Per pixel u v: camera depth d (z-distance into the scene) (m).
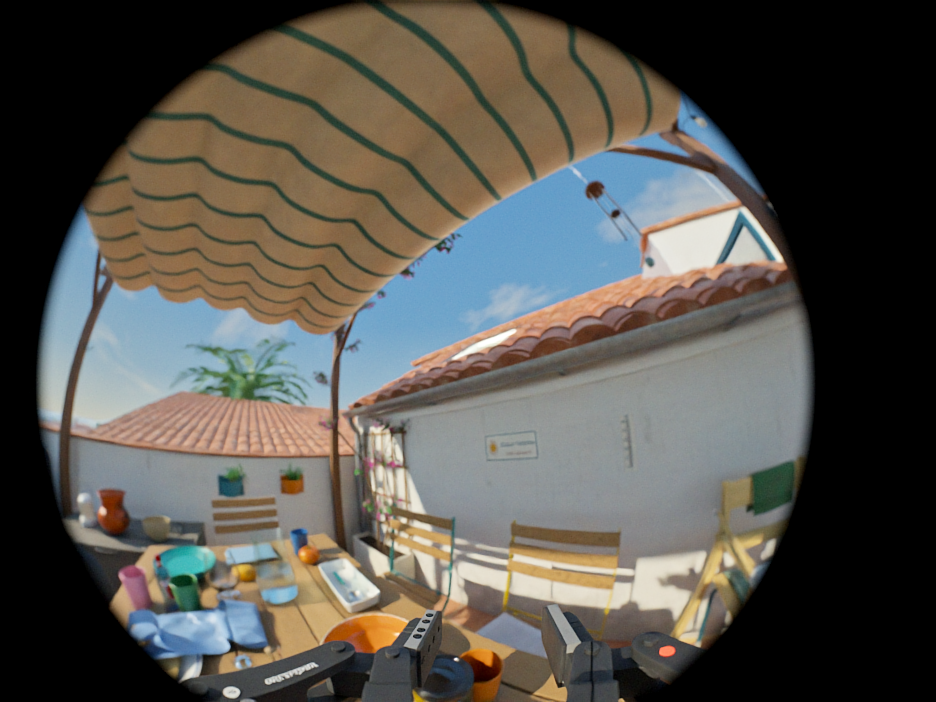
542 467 0.892
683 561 0.316
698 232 0.792
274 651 0.162
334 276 1.187
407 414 1.582
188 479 0.911
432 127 0.454
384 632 0.266
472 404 1.207
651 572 0.400
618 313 0.768
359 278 1.202
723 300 0.313
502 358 1.014
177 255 0.619
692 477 0.408
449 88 0.286
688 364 0.484
